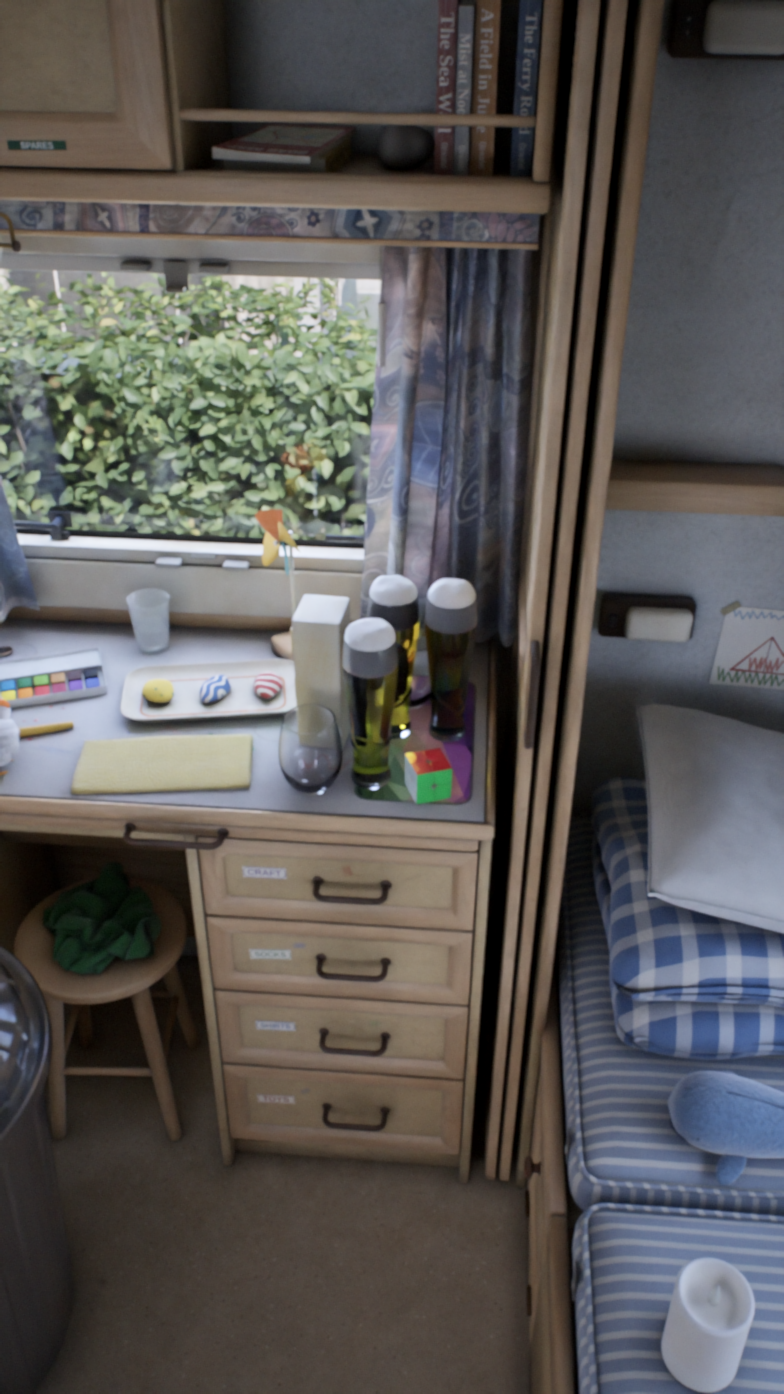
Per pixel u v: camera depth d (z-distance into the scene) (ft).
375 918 5.404
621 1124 5.005
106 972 6.018
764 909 4.903
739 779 5.358
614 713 6.554
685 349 5.416
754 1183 4.823
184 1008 6.989
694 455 5.693
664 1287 4.394
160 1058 6.379
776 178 4.989
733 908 4.907
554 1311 4.545
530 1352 5.628
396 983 5.660
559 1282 4.637
